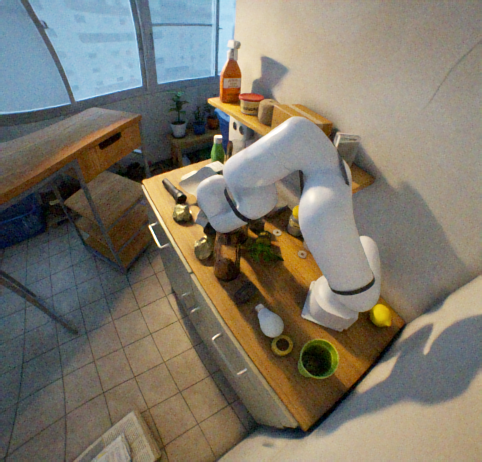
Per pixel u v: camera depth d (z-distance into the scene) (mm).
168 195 944
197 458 913
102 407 1013
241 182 416
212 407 1086
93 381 1091
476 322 291
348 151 541
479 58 317
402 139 471
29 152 906
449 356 276
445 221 446
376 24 405
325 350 515
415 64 380
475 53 318
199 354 1291
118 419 987
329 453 301
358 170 590
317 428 432
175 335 1357
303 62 606
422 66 373
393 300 652
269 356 553
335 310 572
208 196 474
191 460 906
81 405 1007
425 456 187
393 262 616
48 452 894
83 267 1605
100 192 1495
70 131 1068
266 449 546
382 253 642
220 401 1112
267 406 587
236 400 1123
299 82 655
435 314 463
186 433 981
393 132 483
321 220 302
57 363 1124
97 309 1398
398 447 215
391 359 472
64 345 1198
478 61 318
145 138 2202
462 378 226
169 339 1334
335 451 294
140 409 1033
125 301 1470
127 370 1166
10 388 1031
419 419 224
